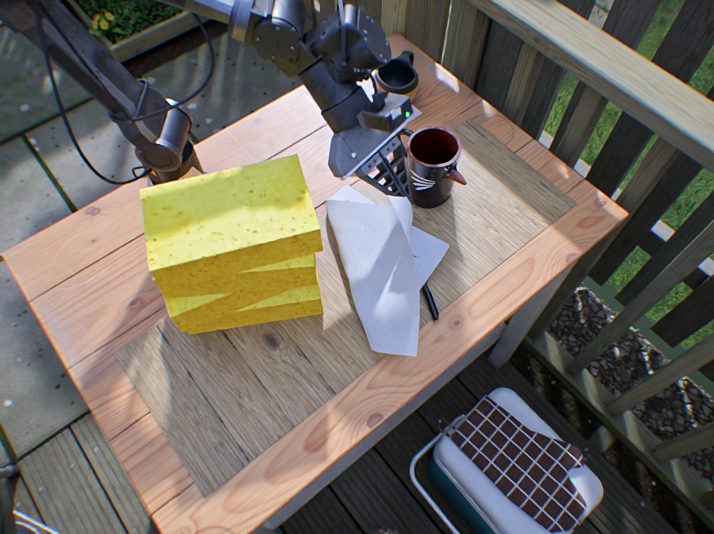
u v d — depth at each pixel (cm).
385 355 74.7
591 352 121.5
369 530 129.2
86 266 81.4
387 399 71.7
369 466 136.4
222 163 90.9
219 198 62.8
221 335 76.0
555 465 105.3
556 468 105.0
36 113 193.9
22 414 142.3
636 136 116.7
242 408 71.0
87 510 131.2
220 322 74.5
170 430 69.7
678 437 117.2
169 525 64.4
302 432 69.7
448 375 129.1
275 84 200.9
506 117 99.7
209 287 66.2
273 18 57.5
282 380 72.9
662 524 129.8
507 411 112.9
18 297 158.7
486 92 144.1
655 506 134.4
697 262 84.0
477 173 89.8
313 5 184.8
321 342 75.5
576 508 101.8
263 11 57.7
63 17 61.7
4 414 142.3
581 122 86.5
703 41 94.7
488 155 91.7
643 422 141.2
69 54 62.6
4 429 140.4
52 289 79.6
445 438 110.5
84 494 133.2
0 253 165.9
